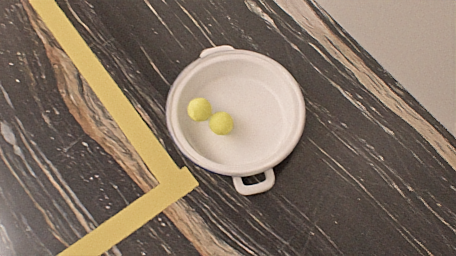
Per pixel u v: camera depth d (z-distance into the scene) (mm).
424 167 577
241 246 535
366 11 593
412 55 569
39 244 532
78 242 533
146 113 600
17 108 600
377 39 608
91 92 611
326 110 606
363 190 564
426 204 558
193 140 585
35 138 584
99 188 559
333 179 569
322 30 656
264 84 617
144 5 669
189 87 592
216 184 564
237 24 658
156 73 624
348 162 578
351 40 650
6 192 556
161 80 620
